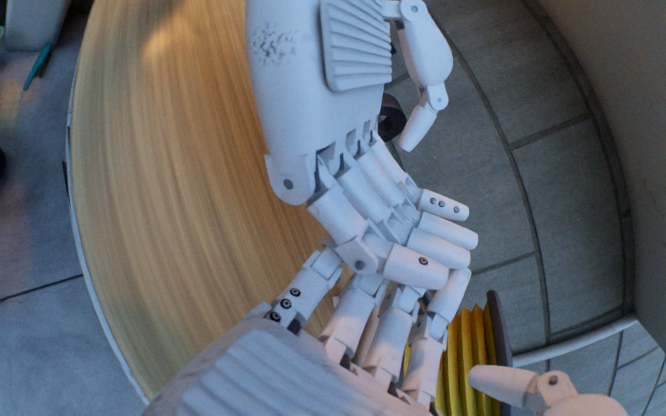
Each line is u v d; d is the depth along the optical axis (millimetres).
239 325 52
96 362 395
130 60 88
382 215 98
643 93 109
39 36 271
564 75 251
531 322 348
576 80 242
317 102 62
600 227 261
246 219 134
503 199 356
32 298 295
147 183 89
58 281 386
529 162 321
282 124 65
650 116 111
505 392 55
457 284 104
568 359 301
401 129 300
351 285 93
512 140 331
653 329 134
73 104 61
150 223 86
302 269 90
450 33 336
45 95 388
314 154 71
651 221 158
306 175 72
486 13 290
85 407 295
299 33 51
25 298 274
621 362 217
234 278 114
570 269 301
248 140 156
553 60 254
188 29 130
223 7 176
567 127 272
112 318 60
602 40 138
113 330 59
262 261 133
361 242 82
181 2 128
